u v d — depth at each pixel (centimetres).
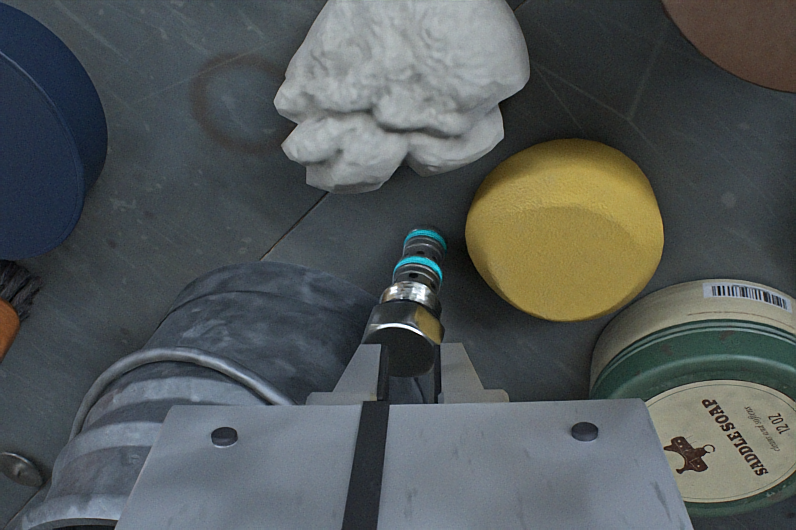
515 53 26.0
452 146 28.0
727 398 32.2
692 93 29.0
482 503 18.4
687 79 28.7
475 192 33.5
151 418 30.2
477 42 25.3
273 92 32.2
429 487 19.0
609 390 33.5
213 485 19.2
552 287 31.5
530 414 21.5
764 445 33.6
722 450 34.2
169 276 39.5
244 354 33.0
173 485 19.2
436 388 25.6
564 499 18.3
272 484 19.2
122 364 33.9
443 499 18.6
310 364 33.3
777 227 31.8
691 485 35.9
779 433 33.0
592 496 18.4
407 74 26.2
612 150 30.1
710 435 33.7
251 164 34.5
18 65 29.7
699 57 28.1
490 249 30.9
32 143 31.9
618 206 29.1
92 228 38.4
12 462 52.4
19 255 36.1
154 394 31.9
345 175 28.9
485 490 18.8
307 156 28.7
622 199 29.1
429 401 41.8
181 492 19.0
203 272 38.9
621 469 19.2
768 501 35.8
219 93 32.6
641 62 28.7
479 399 23.4
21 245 35.7
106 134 34.6
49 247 35.4
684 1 20.5
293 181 34.7
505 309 37.1
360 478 18.4
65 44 32.2
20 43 30.6
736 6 20.3
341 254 36.7
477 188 33.3
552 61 29.3
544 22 28.4
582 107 30.3
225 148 34.2
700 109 29.4
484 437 20.6
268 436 21.0
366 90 26.6
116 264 39.6
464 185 33.4
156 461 20.1
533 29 28.7
